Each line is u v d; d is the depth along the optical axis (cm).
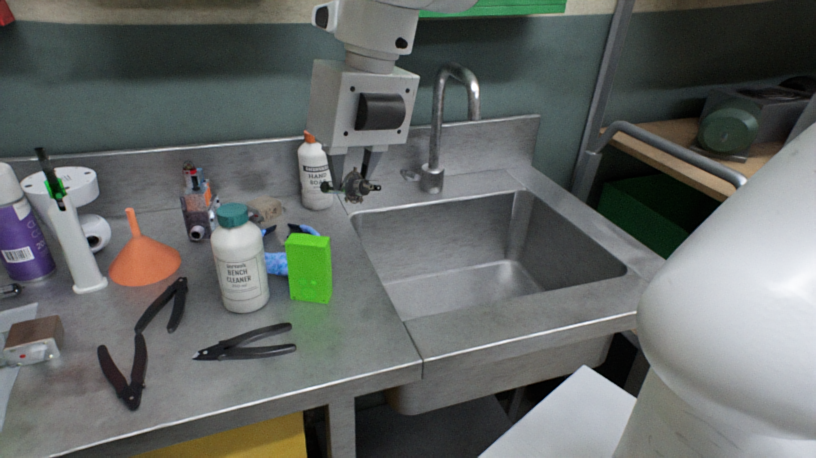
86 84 80.9
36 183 72.7
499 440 59.0
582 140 119.6
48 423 53.9
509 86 106.2
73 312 68.6
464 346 64.8
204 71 85.3
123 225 88.2
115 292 72.4
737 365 24.0
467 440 132.7
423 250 105.3
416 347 64.5
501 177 110.3
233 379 59.2
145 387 57.9
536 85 108.3
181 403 56.1
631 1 102.5
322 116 55.9
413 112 101.9
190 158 89.9
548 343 69.0
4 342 63.6
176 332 65.7
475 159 110.4
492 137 108.9
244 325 67.1
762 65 126.8
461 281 107.8
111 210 90.2
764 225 25.3
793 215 24.7
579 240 92.2
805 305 22.9
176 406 55.8
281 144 94.0
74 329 65.8
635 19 108.1
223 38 83.7
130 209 72.6
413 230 101.6
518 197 106.1
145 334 65.3
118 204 90.0
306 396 58.6
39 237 72.8
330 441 67.6
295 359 62.1
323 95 55.0
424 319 69.0
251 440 63.3
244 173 94.6
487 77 103.4
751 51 123.3
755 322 23.5
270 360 61.8
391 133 60.6
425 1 44.2
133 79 82.6
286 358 62.2
